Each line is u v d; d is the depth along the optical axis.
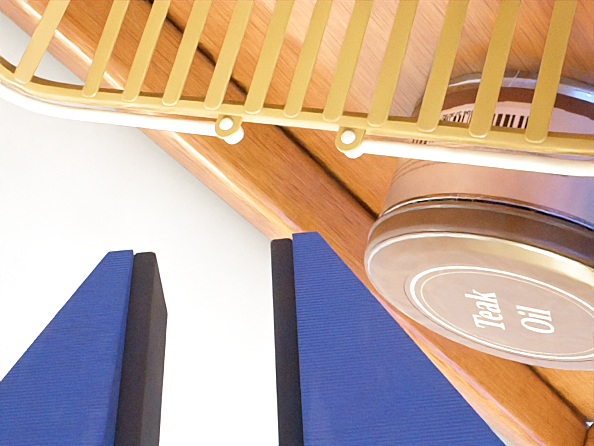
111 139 0.413
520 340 0.404
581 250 0.341
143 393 0.093
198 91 0.415
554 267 0.345
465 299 0.387
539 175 0.351
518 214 0.345
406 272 0.382
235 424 0.462
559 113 0.359
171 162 0.436
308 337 0.093
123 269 0.104
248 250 0.468
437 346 0.532
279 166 0.448
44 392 0.090
